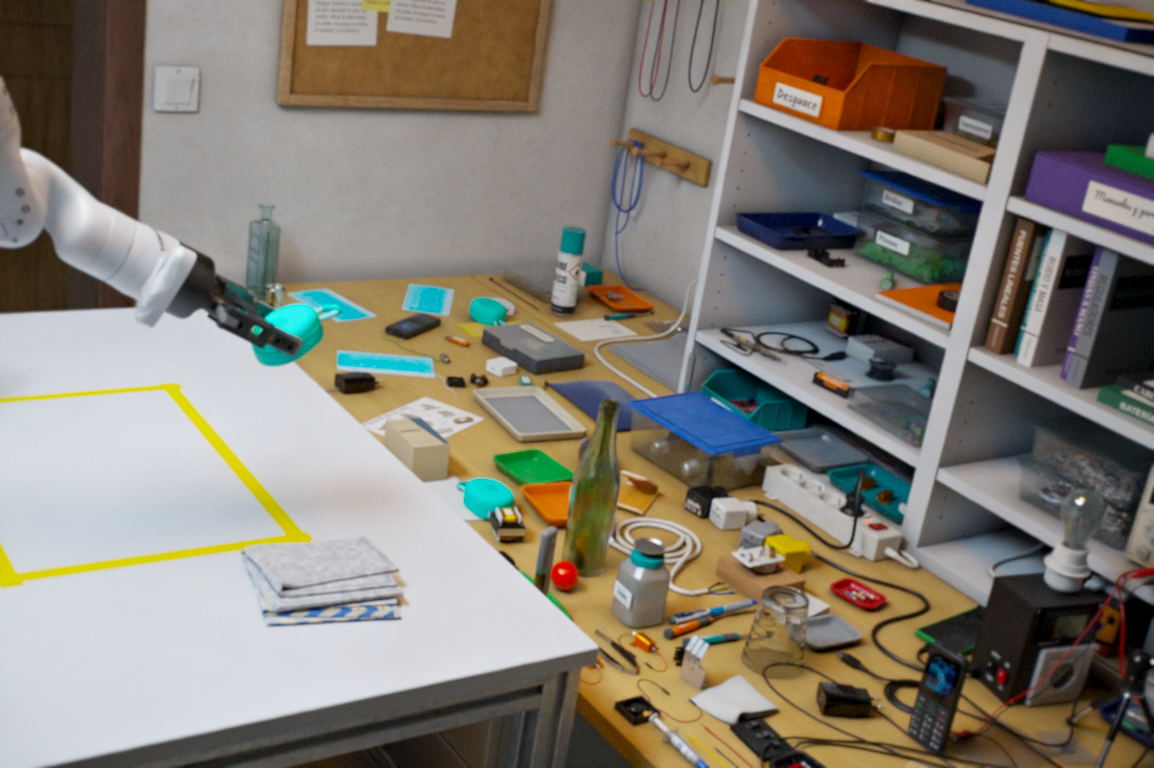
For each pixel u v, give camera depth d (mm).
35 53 3880
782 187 2641
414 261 3237
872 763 1738
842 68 2581
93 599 1521
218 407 2021
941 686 1751
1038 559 2290
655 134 3311
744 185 2588
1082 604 1884
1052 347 2110
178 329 2272
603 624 1945
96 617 1490
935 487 2229
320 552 1631
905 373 2610
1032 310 2084
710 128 3153
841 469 2457
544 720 1597
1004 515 2119
